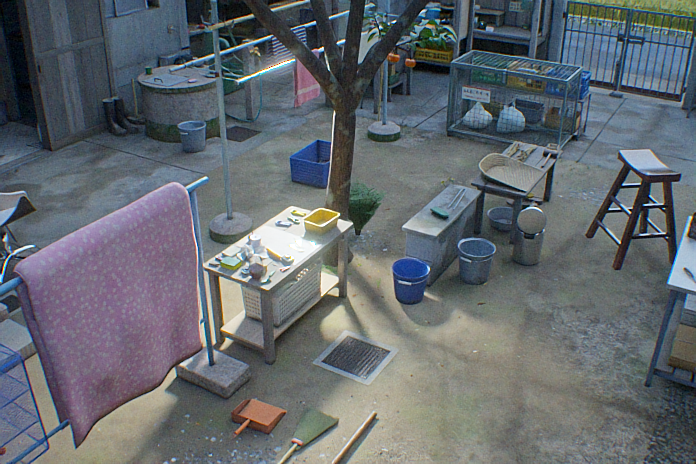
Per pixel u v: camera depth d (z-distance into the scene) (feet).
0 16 23.987
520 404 12.260
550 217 18.727
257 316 13.788
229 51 17.423
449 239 16.019
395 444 11.420
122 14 24.157
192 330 11.497
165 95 22.712
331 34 14.808
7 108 25.293
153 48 25.753
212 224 17.494
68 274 8.964
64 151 22.805
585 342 13.849
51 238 17.535
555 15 28.382
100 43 23.413
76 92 23.068
